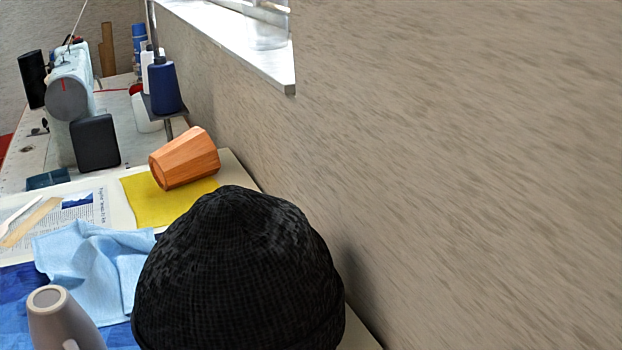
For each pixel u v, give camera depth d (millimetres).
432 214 363
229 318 386
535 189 255
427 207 367
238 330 387
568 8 203
